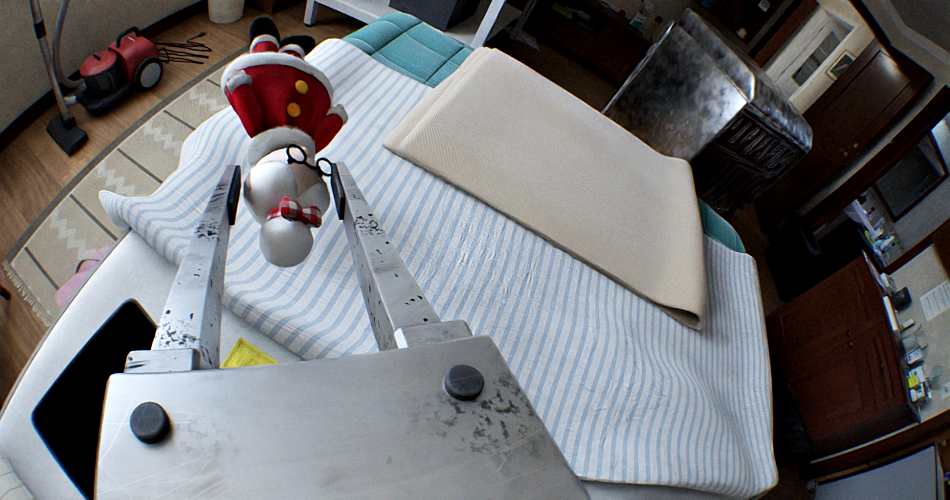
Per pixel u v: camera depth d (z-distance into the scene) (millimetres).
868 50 1839
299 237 139
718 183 1548
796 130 1274
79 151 893
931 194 1877
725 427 599
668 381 614
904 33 1457
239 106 143
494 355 64
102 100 962
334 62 753
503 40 2502
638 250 810
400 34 956
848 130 1963
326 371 52
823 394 1281
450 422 51
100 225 834
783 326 1780
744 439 633
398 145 709
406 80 850
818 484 1303
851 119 1948
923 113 1291
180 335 65
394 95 803
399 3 1692
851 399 1104
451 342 64
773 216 2575
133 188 948
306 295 520
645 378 607
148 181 987
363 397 51
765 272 2336
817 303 1589
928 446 747
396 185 666
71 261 731
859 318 1260
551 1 2631
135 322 292
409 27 988
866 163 1821
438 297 595
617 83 2779
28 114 763
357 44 847
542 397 577
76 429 221
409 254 607
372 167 667
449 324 87
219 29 1513
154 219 419
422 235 630
